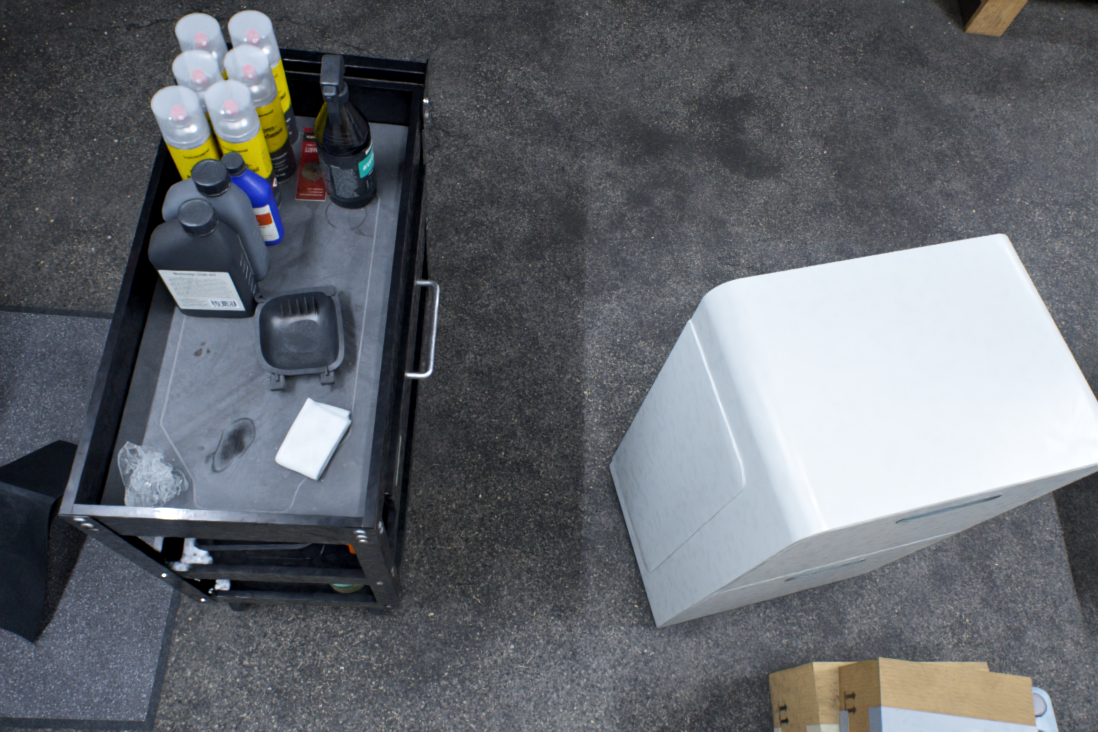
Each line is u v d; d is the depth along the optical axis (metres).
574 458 1.990
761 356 1.154
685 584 1.554
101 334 1.975
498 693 1.754
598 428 2.029
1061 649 1.938
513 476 1.954
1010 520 2.058
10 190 2.107
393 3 2.522
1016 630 1.944
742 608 1.889
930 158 2.521
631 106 2.465
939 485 1.104
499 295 2.149
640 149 2.402
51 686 1.659
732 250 2.294
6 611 1.687
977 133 2.587
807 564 1.390
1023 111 2.651
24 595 1.679
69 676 1.670
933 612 1.938
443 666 1.763
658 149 2.410
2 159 2.141
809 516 1.073
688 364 1.322
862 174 2.463
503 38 2.516
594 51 2.538
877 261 1.244
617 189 2.334
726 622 1.872
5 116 2.195
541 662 1.790
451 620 1.804
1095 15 2.886
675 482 1.490
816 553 1.272
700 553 1.443
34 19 2.337
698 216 2.328
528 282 2.175
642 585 1.884
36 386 1.905
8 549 1.666
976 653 1.911
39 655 1.680
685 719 1.777
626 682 1.794
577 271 2.207
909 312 1.213
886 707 1.425
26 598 1.679
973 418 1.152
